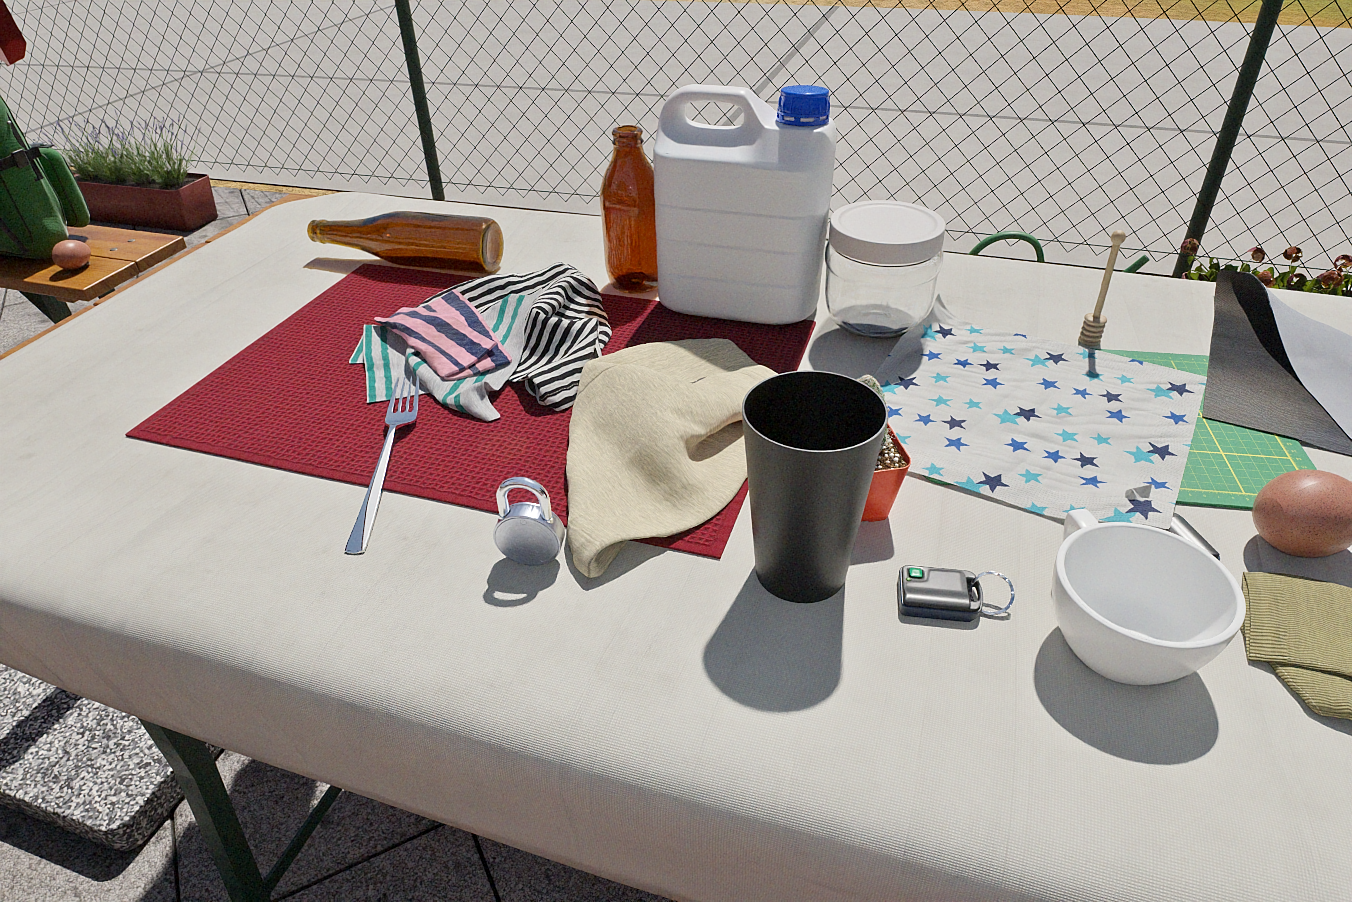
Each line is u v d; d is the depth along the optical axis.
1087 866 0.410
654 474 0.638
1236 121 2.311
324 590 0.573
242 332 0.877
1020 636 0.531
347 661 0.525
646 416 0.662
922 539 0.604
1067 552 0.511
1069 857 0.414
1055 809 0.431
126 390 0.794
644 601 0.562
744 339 0.829
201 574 0.583
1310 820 0.422
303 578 0.581
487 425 0.727
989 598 0.557
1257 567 0.572
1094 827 0.423
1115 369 0.765
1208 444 0.676
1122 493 0.612
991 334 0.823
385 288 0.942
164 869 1.219
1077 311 0.855
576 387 0.751
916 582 0.555
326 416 0.745
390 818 1.274
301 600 0.564
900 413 0.722
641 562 0.593
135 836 1.228
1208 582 0.500
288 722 0.546
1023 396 0.735
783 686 0.498
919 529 0.612
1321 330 0.772
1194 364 0.770
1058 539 0.599
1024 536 0.603
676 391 0.679
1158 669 0.460
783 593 0.557
